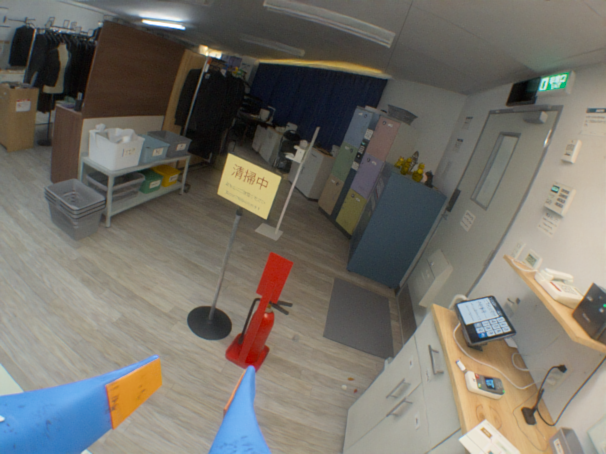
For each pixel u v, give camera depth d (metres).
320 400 1.482
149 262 2.026
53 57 2.458
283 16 2.847
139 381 0.106
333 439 1.245
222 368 1.467
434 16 1.504
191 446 0.967
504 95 1.970
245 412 0.079
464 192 2.278
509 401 0.641
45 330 1.085
